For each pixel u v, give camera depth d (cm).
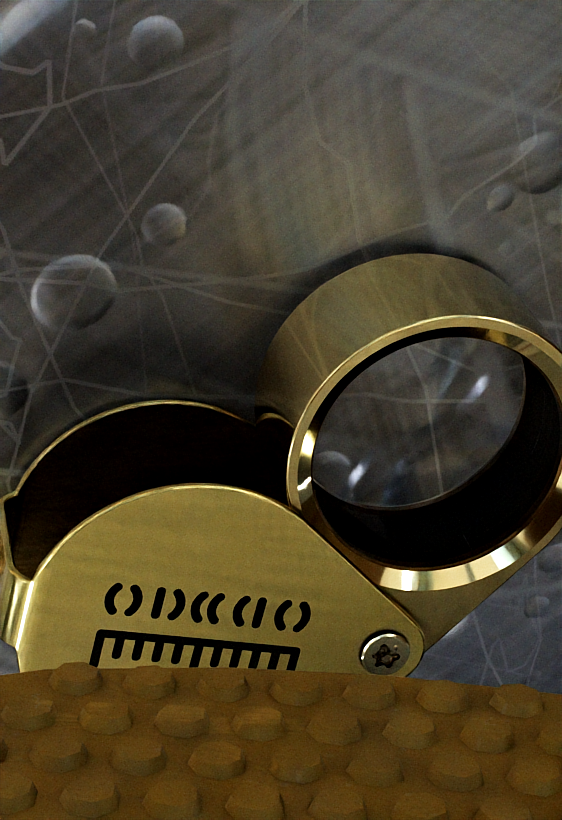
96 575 14.7
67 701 10.6
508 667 17.9
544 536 15.5
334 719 10.4
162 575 14.8
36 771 9.9
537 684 18.1
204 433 16.0
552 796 9.9
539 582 17.6
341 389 14.6
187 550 14.7
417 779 10.0
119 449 15.9
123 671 11.0
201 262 15.4
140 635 15.0
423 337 14.5
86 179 14.9
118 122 14.7
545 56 15.2
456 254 15.8
